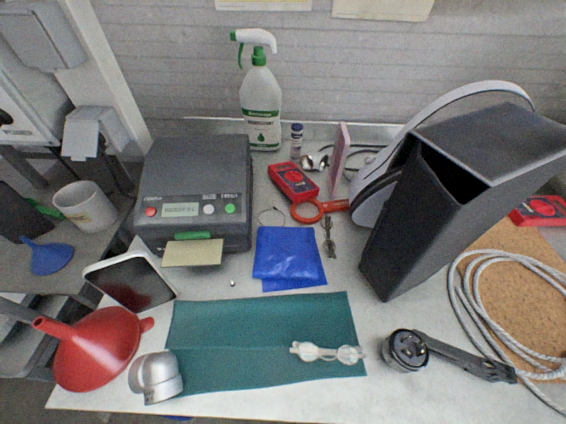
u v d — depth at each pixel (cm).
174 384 30.1
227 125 70.4
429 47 56.3
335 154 56.2
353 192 47.8
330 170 60.1
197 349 36.1
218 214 40.3
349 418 31.3
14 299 82.5
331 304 40.1
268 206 55.2
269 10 52.1
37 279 52.0
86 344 31.4
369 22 53.2
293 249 45.5
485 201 20.8
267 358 35.5
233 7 52.0
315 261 44.5
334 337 37.3
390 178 38.9
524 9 50.5
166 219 39.6
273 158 66.9
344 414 31.5
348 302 40.4
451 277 43.6
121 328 35.4
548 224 51.6
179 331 37.5
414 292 42.4
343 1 50.5
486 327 38.7
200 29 55.5
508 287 42.9
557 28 52.6
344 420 31.1
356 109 68.4
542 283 43.5
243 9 52.2
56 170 75.3
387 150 40.3
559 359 35.0
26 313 68.1
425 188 23.2
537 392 32.7
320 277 43.8
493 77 60.6
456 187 34.6
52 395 32.3
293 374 34.2
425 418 31.4
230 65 61.0
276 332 37.6
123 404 31.8
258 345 36.4
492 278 44.0
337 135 52.6
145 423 95.7
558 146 21.4
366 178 44.1
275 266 43.1
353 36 55.3
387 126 68.5
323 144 71.7
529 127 23.3
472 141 21.6
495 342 36.6
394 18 52.3
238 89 65.5
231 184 42.6
